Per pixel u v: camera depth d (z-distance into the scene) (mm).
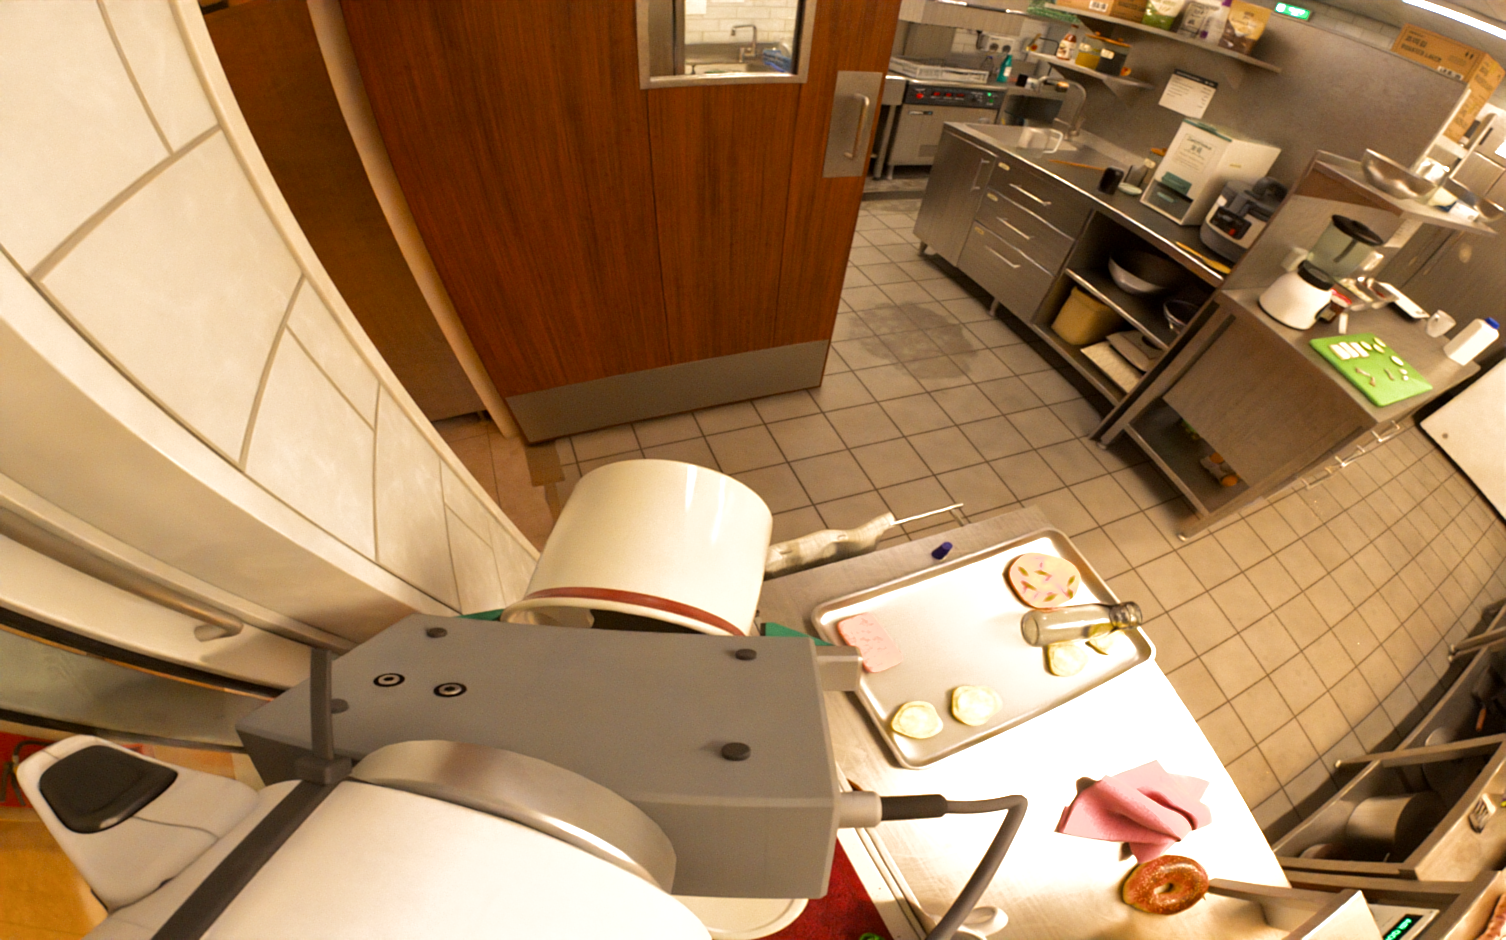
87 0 52
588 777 96
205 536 151
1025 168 1827
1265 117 1345
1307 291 1120
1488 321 1121
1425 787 929
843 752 560
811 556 760
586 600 181
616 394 1741
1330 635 1488
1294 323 1196
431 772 77
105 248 93
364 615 245
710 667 152
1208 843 468
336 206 1001
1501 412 1767
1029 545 747
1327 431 1182
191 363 134
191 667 155
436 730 106
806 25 856
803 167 1199
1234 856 451
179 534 144
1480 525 1846
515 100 842
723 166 1137
